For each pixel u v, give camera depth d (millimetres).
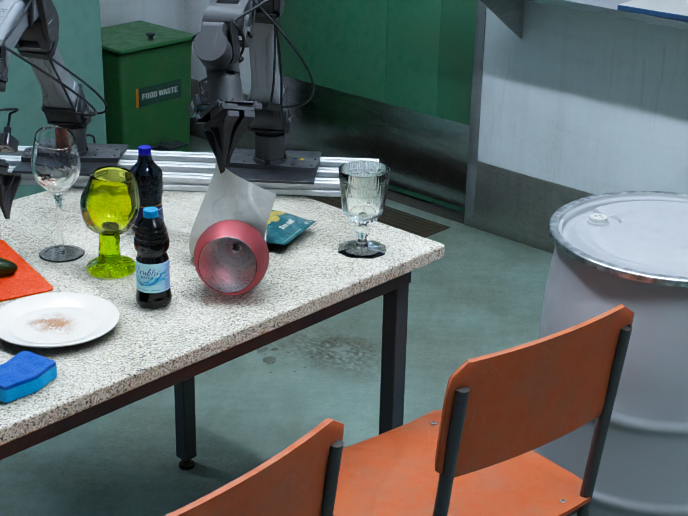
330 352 3709
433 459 2330
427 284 4154
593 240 2508
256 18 2533
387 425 2604
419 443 2379
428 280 4183
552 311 2529
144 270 2160
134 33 4935
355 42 4845
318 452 1699
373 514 2165
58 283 2281
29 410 1874
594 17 4056
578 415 2082
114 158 2759
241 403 3432
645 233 2526
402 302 2509
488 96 4415
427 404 3444
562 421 2058
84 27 4297
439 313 3958
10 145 2351
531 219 4426
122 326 2129
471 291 4110
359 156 4984
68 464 3146
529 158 4368
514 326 3885
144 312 2179
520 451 2018
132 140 4873
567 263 2477
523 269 4277
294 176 2702
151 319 2155
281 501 1666
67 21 4242
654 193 2718
